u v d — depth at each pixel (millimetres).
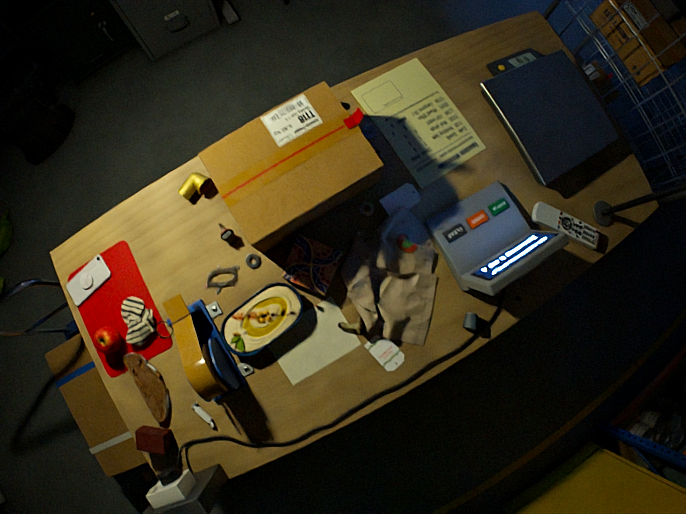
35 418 1666
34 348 1707
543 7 1904
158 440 794
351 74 1841
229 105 1827
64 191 1791
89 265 877
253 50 1860
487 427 1664
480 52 942
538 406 1670
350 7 1887
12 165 1812
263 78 1841
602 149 914
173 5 1556
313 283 840
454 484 1635
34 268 1750
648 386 1593
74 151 1813
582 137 863
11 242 1766
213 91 1836
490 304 874
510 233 851
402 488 1637
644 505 987
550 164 855
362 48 1858
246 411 852
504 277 712
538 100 873
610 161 911
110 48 1769
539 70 883
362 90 925
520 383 1684
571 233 863
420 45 1861
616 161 911
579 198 899
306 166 754
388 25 1874
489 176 905
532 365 1692
